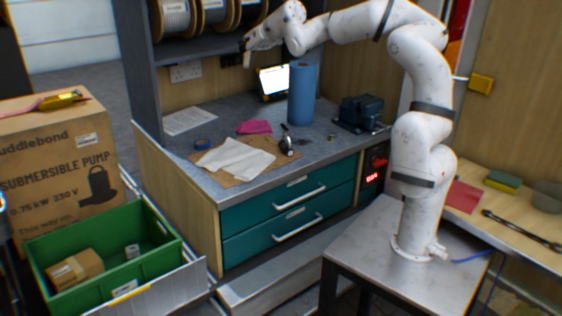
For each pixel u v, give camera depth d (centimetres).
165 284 124.8
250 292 138.8
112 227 146.7
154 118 148.7
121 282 123.5
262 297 143.1
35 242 130.9
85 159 149.0
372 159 169.2
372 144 162.7
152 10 140.2
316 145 155.5
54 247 135.7
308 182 152.8
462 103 141.1
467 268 108.1
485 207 120.9
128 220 149.9
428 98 92.0
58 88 292.9
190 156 146.4
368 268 107.5
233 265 146.0
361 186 174.8
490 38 126.4
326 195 163.5
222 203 125.4
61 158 143.5
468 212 118.6
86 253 138.7
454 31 144.0
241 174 134.7
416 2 152.9
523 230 111.3
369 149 166.5
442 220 124.9
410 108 93.5
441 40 95.4
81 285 114.4
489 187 129.8
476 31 130.0
